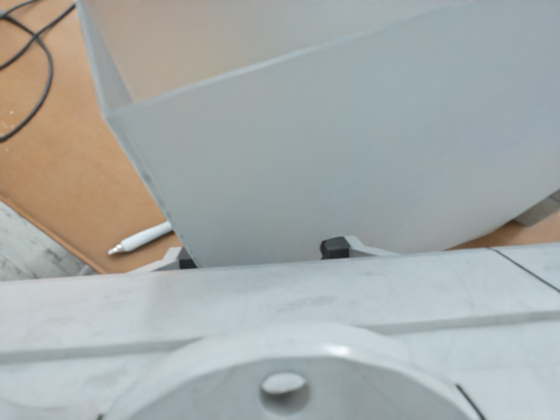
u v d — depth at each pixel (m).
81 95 0.454
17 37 0.493
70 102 0.449
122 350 0.073
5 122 0.436
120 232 0.381
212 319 0.080
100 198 0.397
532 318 0.077
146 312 0.084
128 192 0.400
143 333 0.076
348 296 0.087
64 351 0.073
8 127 0.433
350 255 0.144
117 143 0.426
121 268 0.366
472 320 0.076
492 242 0.380
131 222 0.386
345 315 0.079
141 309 0.086
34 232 1.350
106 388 0.064
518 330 0.075
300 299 0.087
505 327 0.076
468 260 0.102
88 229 0.382
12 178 0.406
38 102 0.443
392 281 0.093
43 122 0.437
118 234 0.380
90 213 0.390
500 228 0.387
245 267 0.107
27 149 0.421
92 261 0.368
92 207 0.392
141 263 0.368
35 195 0.398
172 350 0.074
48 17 0.509
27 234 1.347
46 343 0.074
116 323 0.080
